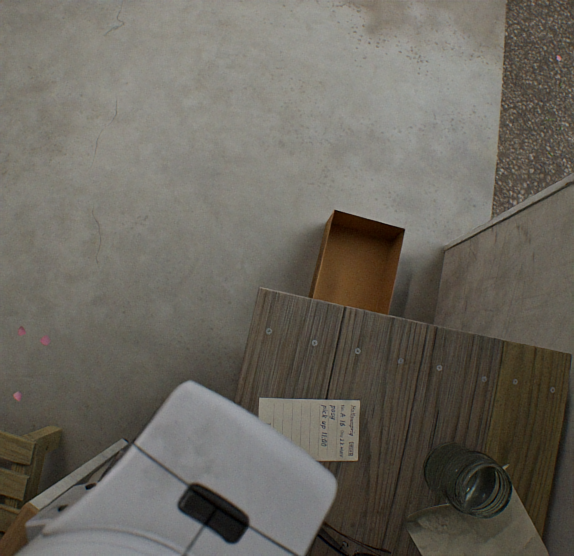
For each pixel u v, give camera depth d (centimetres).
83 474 98.8
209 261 151.2
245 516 14.1
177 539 13.2
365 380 67.0
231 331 148.0
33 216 150.1
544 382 68.5
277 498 14.3
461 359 68.3
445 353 68.3
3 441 114.4
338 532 59.9
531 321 94.4
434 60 169.1
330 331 67.9
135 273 149.1
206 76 162.1
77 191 152.4
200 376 145.1
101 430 140.3
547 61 173.0
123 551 11.7
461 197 160.3
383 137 162.1
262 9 168.3
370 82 165.6
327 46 167.1
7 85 157.4
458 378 67.8
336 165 159.3
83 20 163.5
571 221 86.9
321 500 14.6
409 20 171.5
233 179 156.2
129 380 143.5
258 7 168.3
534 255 98.8
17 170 152.4
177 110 159.3
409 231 157.0
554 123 168.2
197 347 146.5
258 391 65.9
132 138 156.6
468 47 171.2
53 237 149.4
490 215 159.9
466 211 159.5
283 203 155.9
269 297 68.2
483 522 64.3
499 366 68.9
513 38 173.7
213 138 158.3
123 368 143.9
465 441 66.3
